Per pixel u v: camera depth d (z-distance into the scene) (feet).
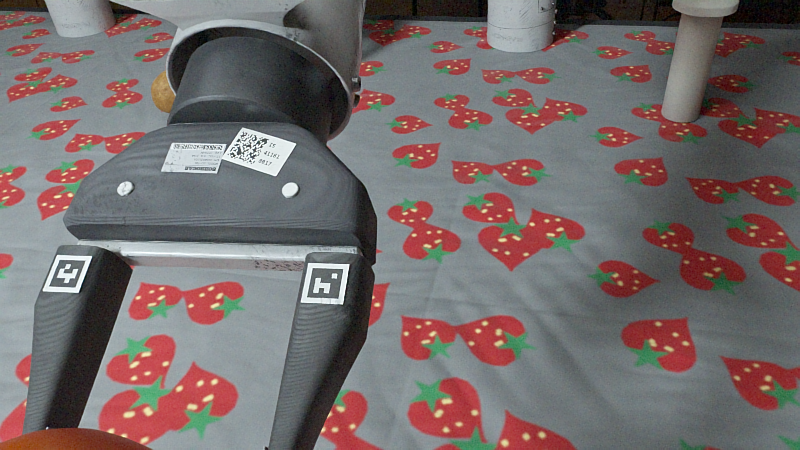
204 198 0.707
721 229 1.803
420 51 2.941
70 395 0.671
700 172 2.032
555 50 2.856
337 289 0.649
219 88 0.732
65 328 0.681
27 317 1.693
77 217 0.726
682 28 2.118
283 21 0.747
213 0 0.724
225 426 1.383
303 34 0.766
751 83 2.490
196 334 1.605
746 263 1.687
